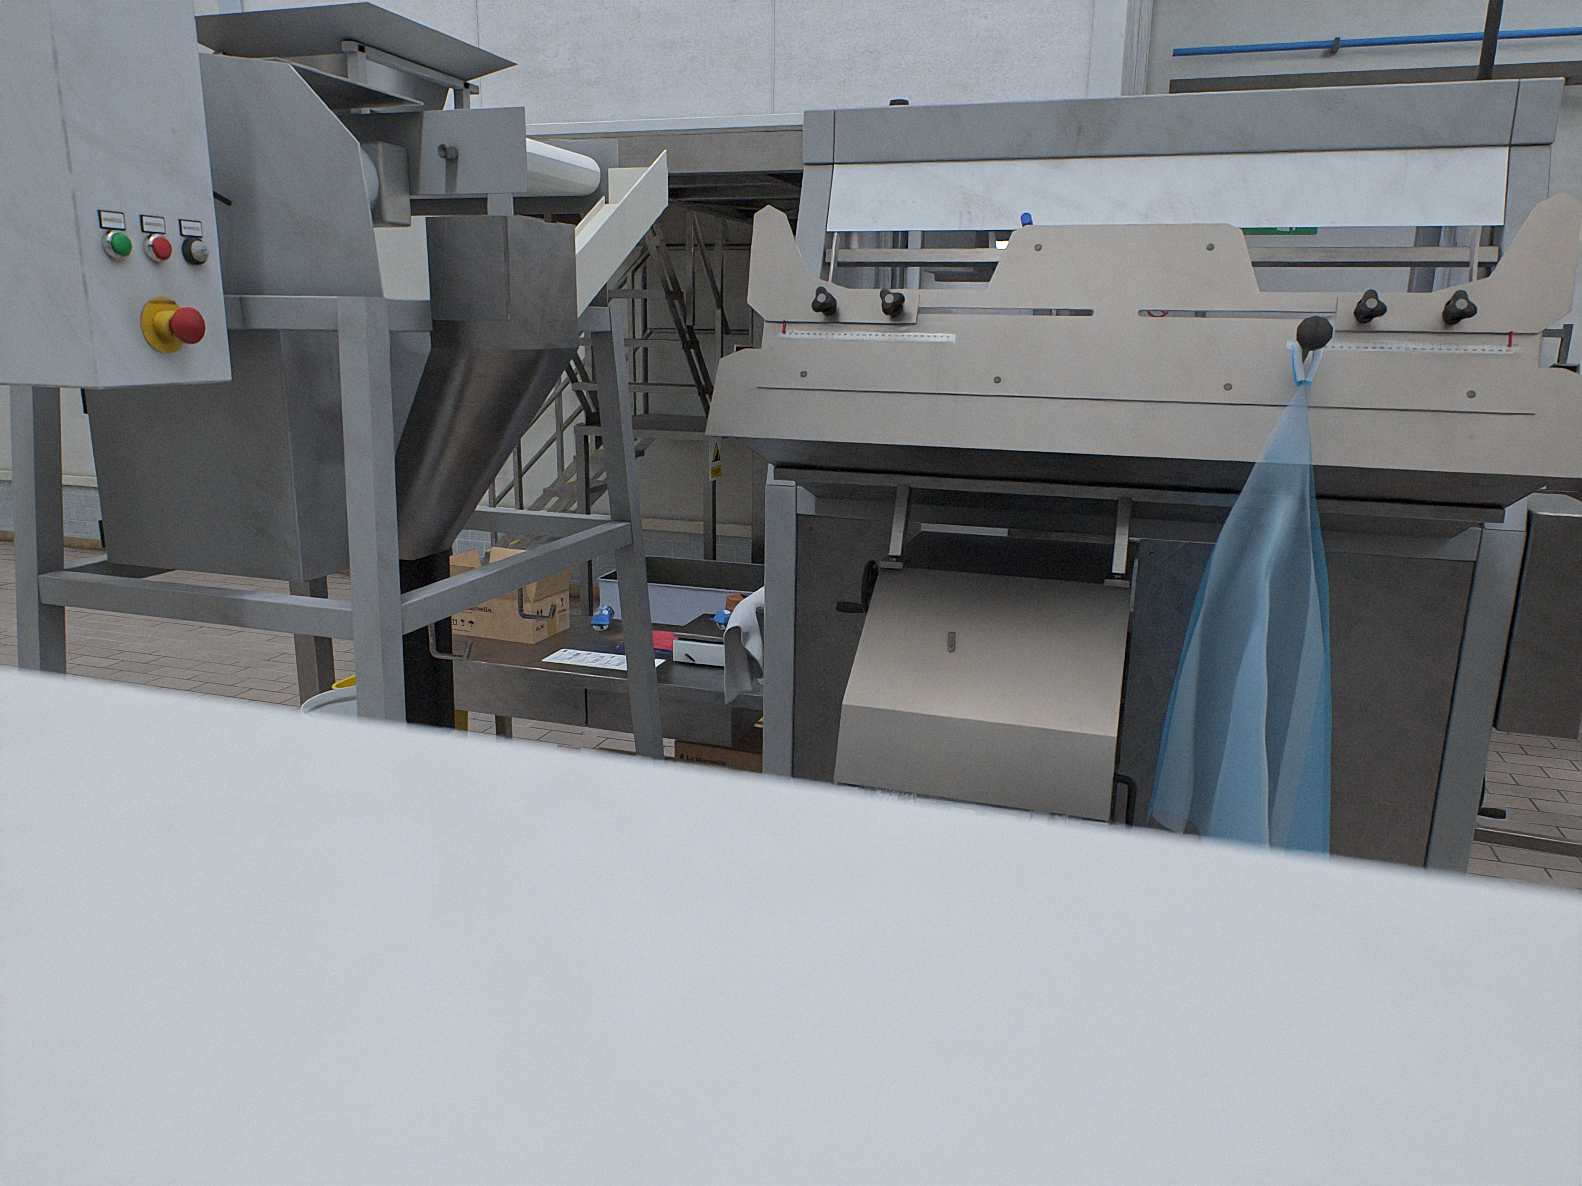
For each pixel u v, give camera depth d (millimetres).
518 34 3513
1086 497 1848
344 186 1320
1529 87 1964
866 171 2346
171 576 7268
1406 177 2042
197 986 157
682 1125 131
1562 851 3021
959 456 1764
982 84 3130
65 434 7920
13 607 6443
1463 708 2020
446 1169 124
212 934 170
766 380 1750
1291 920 179
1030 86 3093
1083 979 162
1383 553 2003
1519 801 4107
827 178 2369
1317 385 1519
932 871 193
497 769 234
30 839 200
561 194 1802
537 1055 143
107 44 1119
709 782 229
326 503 1519
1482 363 1464
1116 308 1607
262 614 1401
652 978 161
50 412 1494
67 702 270
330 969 161
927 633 1804
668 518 6617
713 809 217
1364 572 2027
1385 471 1546
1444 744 2053
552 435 6526
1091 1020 153
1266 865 198
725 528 6481
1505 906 185
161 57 1179
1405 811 2098
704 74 3362
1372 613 2038
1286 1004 157
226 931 171
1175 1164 126
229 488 1493
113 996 154
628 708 3022
